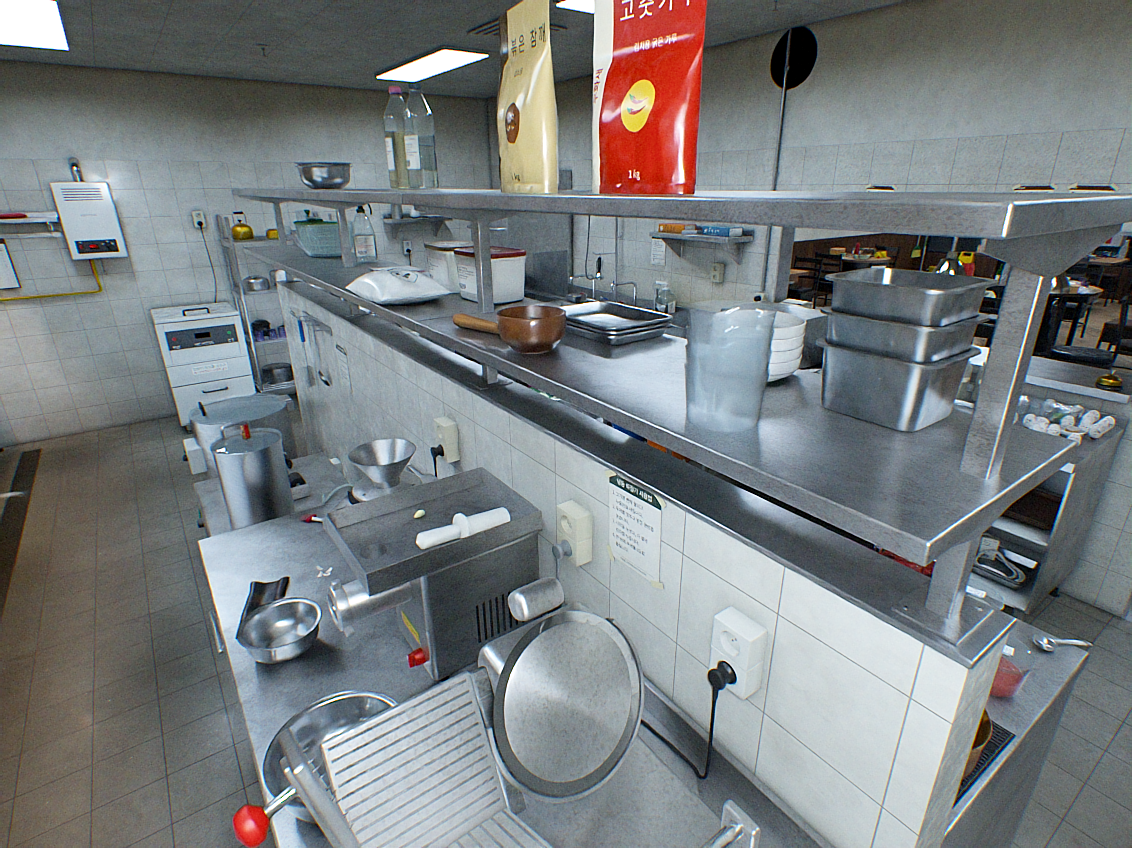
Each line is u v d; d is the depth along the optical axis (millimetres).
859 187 3186
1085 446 2337
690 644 1109
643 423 859
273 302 5317
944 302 733
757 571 933
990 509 637
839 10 2960
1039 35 2464
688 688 1144
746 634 935
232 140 4801
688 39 778
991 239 493
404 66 4139
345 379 2698
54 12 2795
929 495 646
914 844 812
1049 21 2430
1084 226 555
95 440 4629
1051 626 2625
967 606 773
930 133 2861
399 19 3061
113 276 4610
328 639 1443
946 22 2712
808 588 861
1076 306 7046
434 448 1787
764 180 3633
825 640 857
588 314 1449
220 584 1646
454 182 5960
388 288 1657
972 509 618
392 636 1452
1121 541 2614
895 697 785
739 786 1057
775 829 1005
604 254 4727
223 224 4929
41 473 4101
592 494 1265
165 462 4252
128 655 2501
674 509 1061
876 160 3086
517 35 1047
